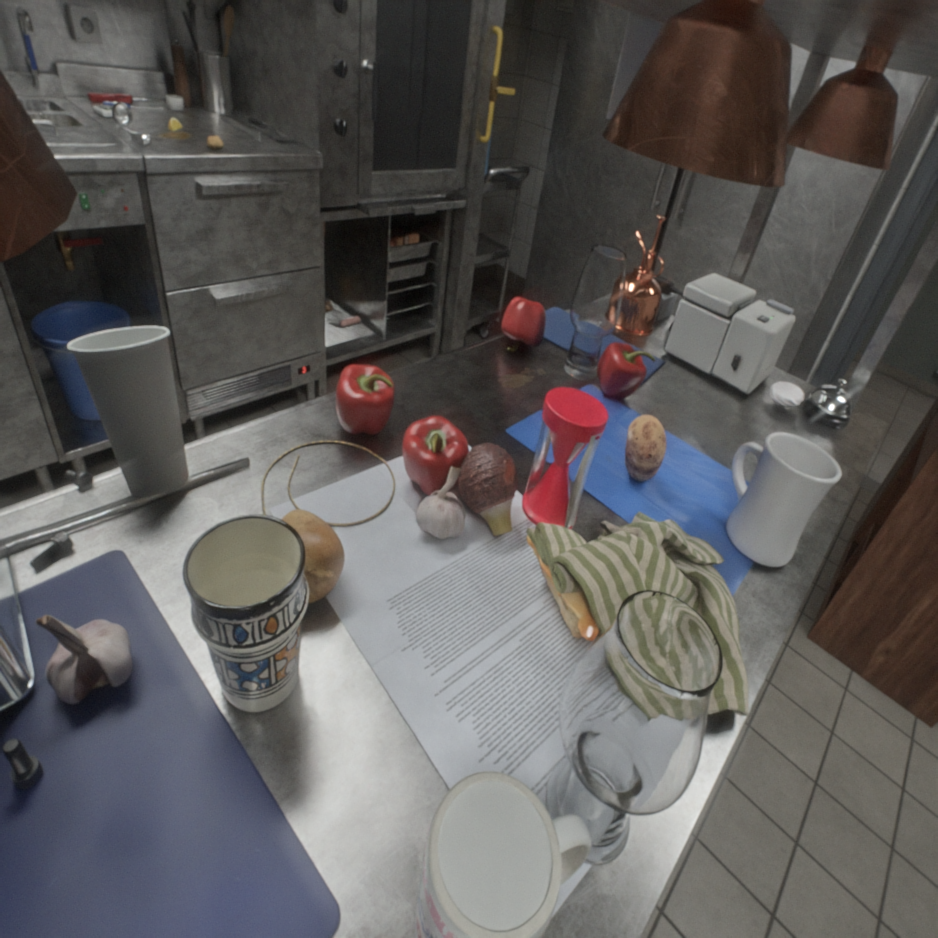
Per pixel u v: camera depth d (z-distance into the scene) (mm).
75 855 345
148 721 412
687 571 594
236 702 424
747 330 992
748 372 1013
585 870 392
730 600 577
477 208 2570
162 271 1677
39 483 1700
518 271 3890
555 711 480
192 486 602
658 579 552
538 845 307
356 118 1943
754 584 651
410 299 2823
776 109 360
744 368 1016
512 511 669
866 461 932
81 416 1828
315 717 440
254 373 2075
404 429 758
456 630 525
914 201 2302
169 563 524
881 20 474
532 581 589
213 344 1902
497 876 293
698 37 351
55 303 2069
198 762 398
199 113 2006
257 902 344
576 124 2479
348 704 453
